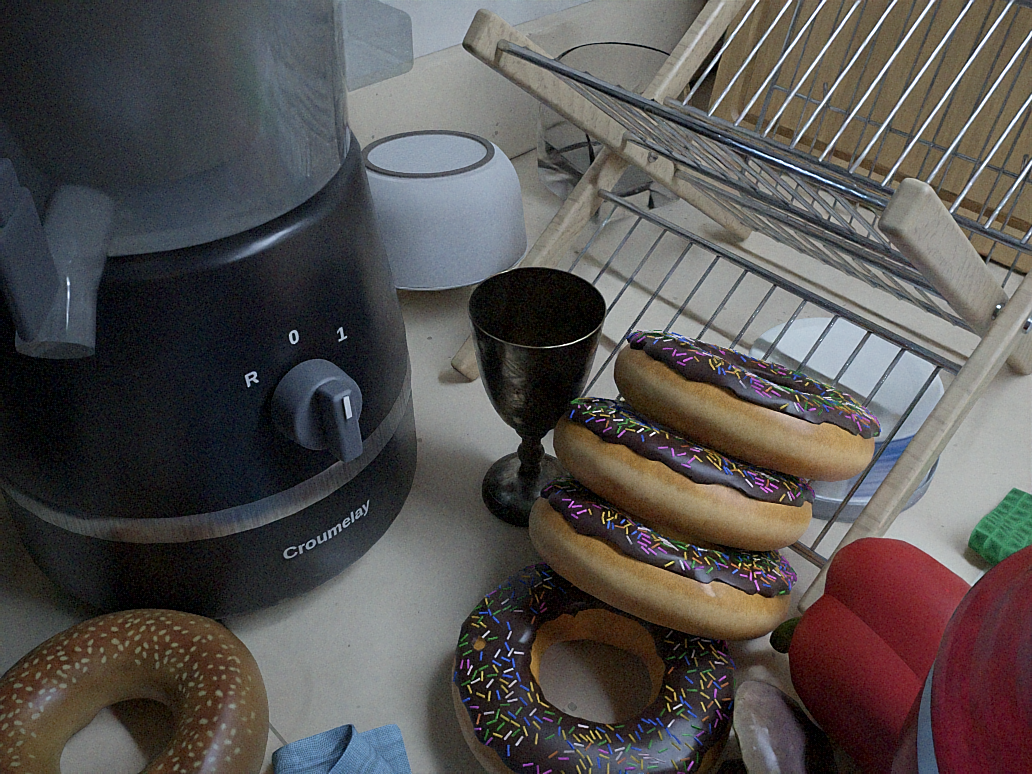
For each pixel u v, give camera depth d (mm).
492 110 672
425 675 384
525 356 374
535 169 704
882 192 448
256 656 389
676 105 511
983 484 471
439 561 428
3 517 441
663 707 343
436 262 525
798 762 319
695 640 363
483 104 663
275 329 327
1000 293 400
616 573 335
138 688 355
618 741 332
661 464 340
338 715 370
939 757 176
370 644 394
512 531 442
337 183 340
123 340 308
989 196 563
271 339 327
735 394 338
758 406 337
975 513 457
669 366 351
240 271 310
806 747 327
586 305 410
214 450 336
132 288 299
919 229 294
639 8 730
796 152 472
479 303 406
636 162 504
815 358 468
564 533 350
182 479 338
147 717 368
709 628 336
